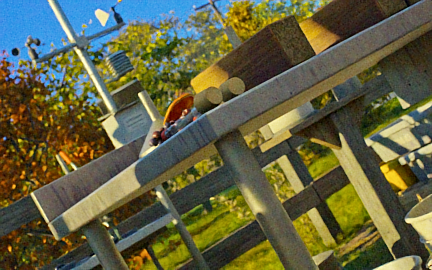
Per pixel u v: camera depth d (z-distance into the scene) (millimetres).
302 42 1334
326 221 6183
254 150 6056
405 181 5853
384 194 3567
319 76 1275
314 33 1523
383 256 4857
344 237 6207
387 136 5924
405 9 1391
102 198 1471
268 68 1337
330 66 1289
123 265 1643
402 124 5767
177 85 18163
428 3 1416
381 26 1356
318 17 1503
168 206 5149
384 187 3577
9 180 10426
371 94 6657
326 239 6218
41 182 12008
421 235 1752
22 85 10804
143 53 17773
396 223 3552
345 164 3605
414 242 3566
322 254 3411
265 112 1218
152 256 4742
